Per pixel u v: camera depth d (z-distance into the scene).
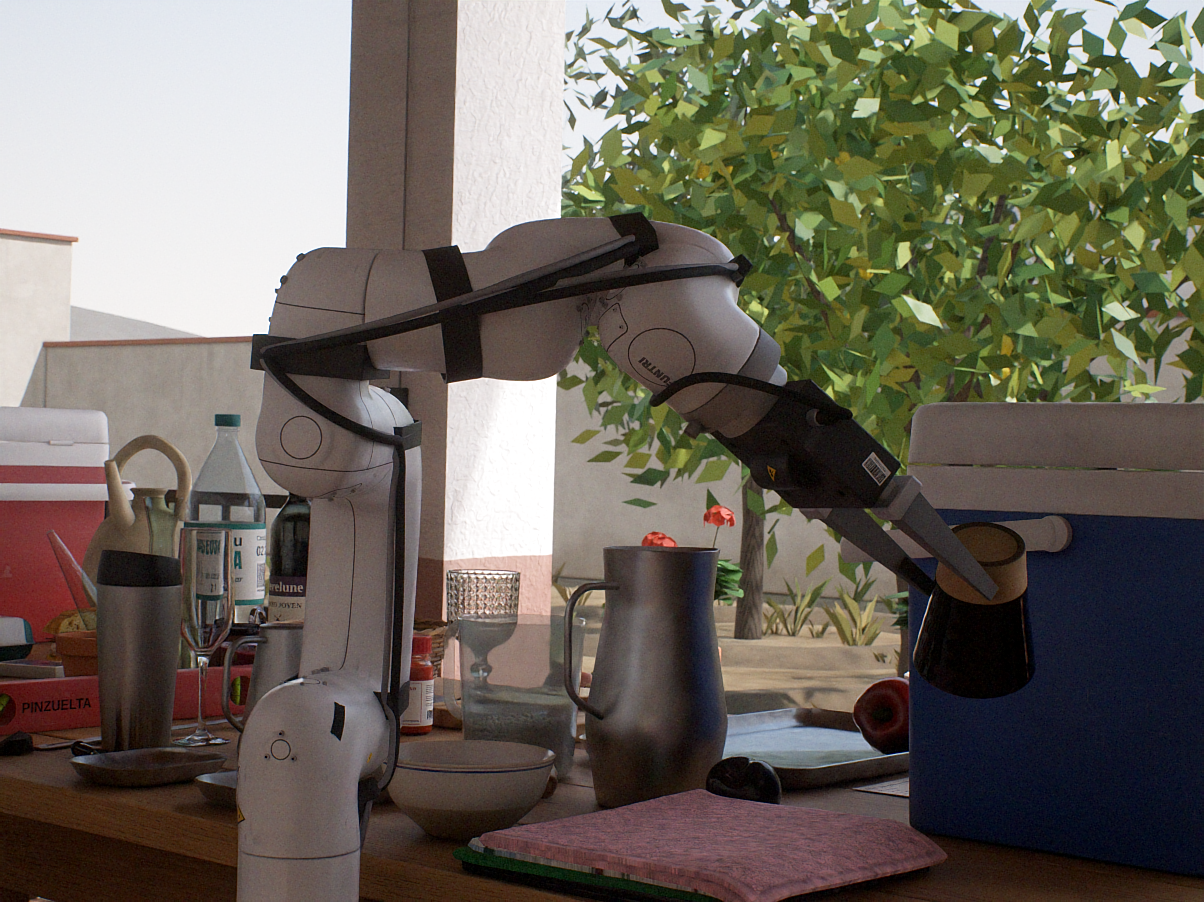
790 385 1.328
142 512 2.898
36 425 3.073
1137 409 1.560
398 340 1.327
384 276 1.328
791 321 7.639
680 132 7.096
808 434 1.309
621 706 1.735
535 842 1.439
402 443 1.398
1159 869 1.544
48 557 3.095
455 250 1.343
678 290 1.290
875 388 6.442
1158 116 6.996
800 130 6.722
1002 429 1.632
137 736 2.000
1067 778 1.593
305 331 1.334
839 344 6.521
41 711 2.140
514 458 4.050
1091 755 1.580
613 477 17.528
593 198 7.050
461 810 1.569
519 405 4.058
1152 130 7.201
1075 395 7.474
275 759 1.329
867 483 1.326
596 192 7.163
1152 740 1.547
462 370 1.324
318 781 1.332
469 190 3.944
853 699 8.823
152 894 1.838
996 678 1.412
